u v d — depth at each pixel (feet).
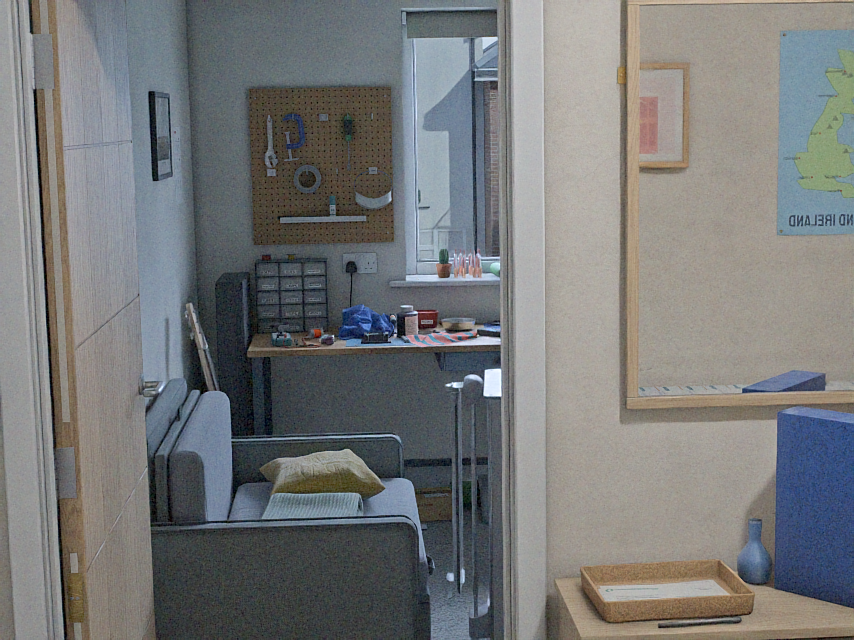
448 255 20.327
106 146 10.186
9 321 8.346
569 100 8.409
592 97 8.414
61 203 8.678
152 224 15.519
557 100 8.405
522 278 8.486
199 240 19.818
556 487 8.737
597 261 8.554
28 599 8.587
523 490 8.670
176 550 12.638
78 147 9.174
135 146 14.416
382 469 16.209
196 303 19.742
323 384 20.205
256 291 19.389
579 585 8.596
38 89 8.575
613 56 8.388
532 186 8.412
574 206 8.499
